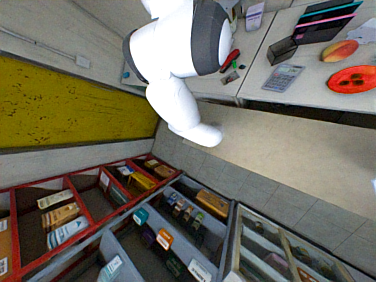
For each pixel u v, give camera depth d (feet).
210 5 0.453
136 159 6.764
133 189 5.533
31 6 2.229
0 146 2.820
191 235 4.063
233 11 1.739
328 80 1.476
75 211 2.939
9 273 1.792
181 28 0.495
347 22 1.280
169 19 0.513
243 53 1.993
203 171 5.545
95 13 2.793
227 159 2.325
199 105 2.632
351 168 1.485
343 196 1.526
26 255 2.701
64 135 3.734
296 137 1.761
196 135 1.322
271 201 4.127
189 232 4.128
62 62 2.855
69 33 2.742
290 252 3.011
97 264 2.833
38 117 3.108
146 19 2.581
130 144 5.864
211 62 0.555
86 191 4.797
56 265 1.931
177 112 0.787
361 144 1.438
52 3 2.393
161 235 2.954
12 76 2.533
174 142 6.468
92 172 4.851
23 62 2.565
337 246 3.314
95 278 2.612
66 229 2.497
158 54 0.594
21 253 2.713
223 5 1.378
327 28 1.387
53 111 3.287
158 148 7.171
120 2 2.295
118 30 3.264
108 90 4.158
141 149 6.724
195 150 5.754
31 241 2.950
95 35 3.108
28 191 3.438
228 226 3.471
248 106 4.444
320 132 1.624
